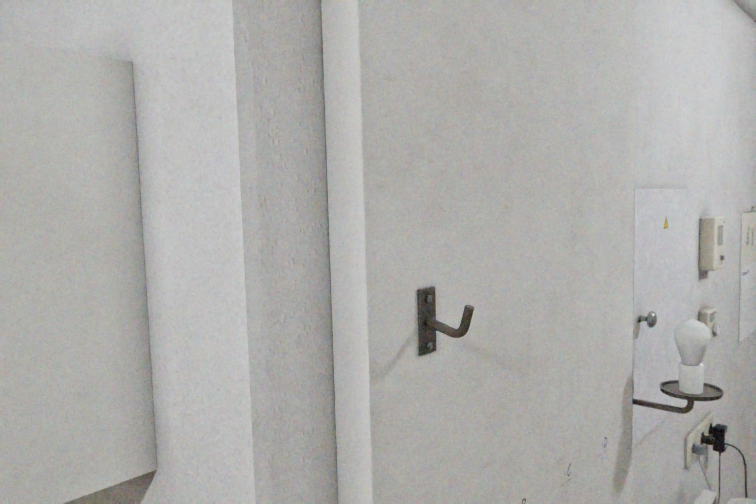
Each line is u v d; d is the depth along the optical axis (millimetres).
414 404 629
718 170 1691
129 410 639
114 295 623
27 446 567
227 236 538
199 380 591
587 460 967
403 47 594
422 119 621
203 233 564
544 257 831
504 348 761
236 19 510
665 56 1323
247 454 546
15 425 559
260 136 532
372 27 561
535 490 838
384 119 578
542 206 821
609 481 1040
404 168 603
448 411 675
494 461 753
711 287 1684
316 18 575
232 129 520
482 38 697
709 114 1601
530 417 819
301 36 563
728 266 1820
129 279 634
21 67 552
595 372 978
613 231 1011
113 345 624
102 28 668
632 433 1224
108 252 617
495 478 757
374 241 574
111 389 624
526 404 809
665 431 1424
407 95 602
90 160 600
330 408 609
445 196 656
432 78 631
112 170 616
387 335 593
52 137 573
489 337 733
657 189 1280
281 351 559
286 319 562
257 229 534
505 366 764
